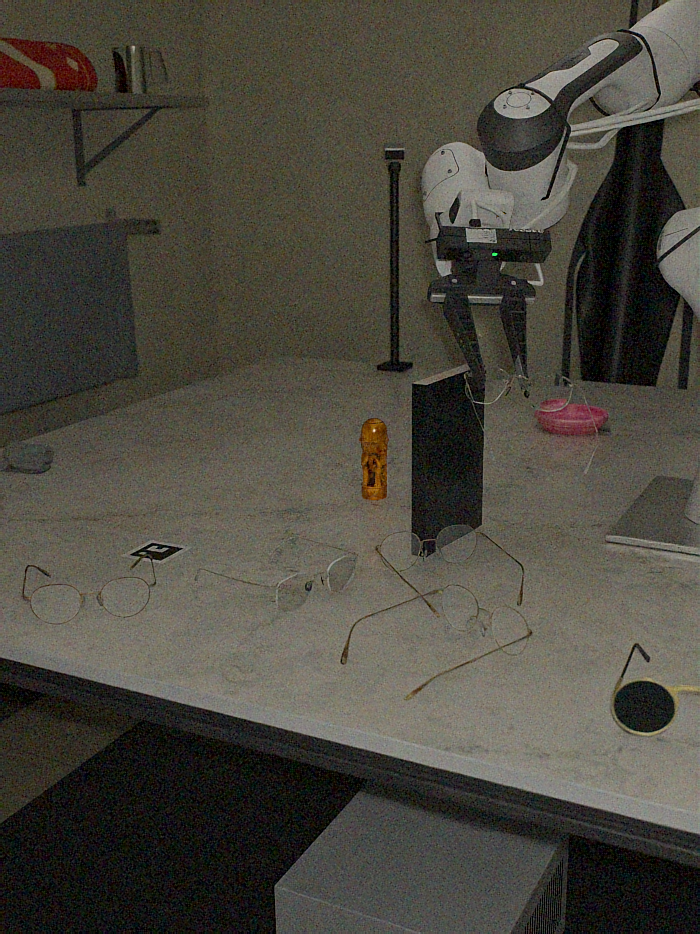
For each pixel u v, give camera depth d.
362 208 2.981
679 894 1.682
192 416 2.042
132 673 1.058
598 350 2.663
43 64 2.327
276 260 3.141
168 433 1.925
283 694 1.014
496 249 1.232
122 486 1.633
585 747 0.919
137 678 1.054
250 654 1.094
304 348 3.172
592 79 1.312
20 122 2.507
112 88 2.767
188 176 3.087
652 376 2.731
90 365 2.588
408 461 1.739
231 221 3.175
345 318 3.088
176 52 2.977
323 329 3.129
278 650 1.102
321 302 3.110
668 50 1.397
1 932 1.621
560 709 0.981
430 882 1.445
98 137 2.742
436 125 2.831
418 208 2.909
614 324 2.608
